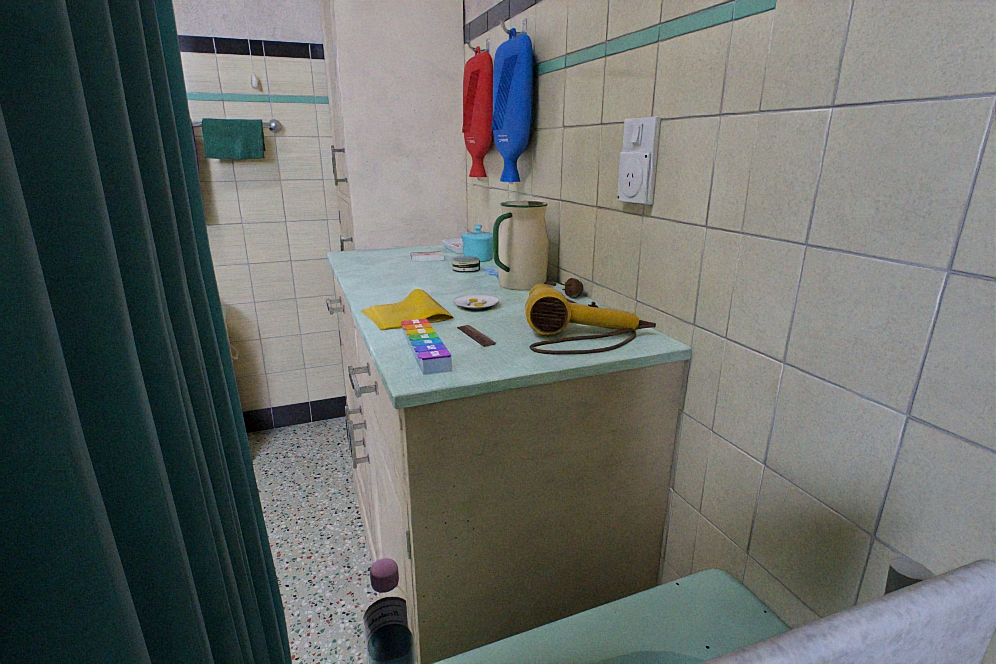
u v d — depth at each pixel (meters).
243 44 1.833
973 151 0.476
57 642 0.132
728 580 0.804
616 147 0.977
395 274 1.343
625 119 0.924
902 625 0.296
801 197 0.639
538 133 1.260
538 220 1.158
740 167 0.719
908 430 0.556
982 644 0.339
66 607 0.133
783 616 0.743
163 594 0.205
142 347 0.227
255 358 2.168
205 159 1.895
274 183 1.999
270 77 1.891
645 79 0.879
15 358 0.118
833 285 0.615
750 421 0.756
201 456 0.272
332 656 1.260
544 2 1.159
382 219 1.728
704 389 0.836
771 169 0.674
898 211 0.540
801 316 0.659
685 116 0.803
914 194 0.524
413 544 0.784
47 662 0.131
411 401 0.694
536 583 0.902
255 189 1.982
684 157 0.816
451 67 1.663
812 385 0.656
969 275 0.491
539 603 0.919
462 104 1.710
